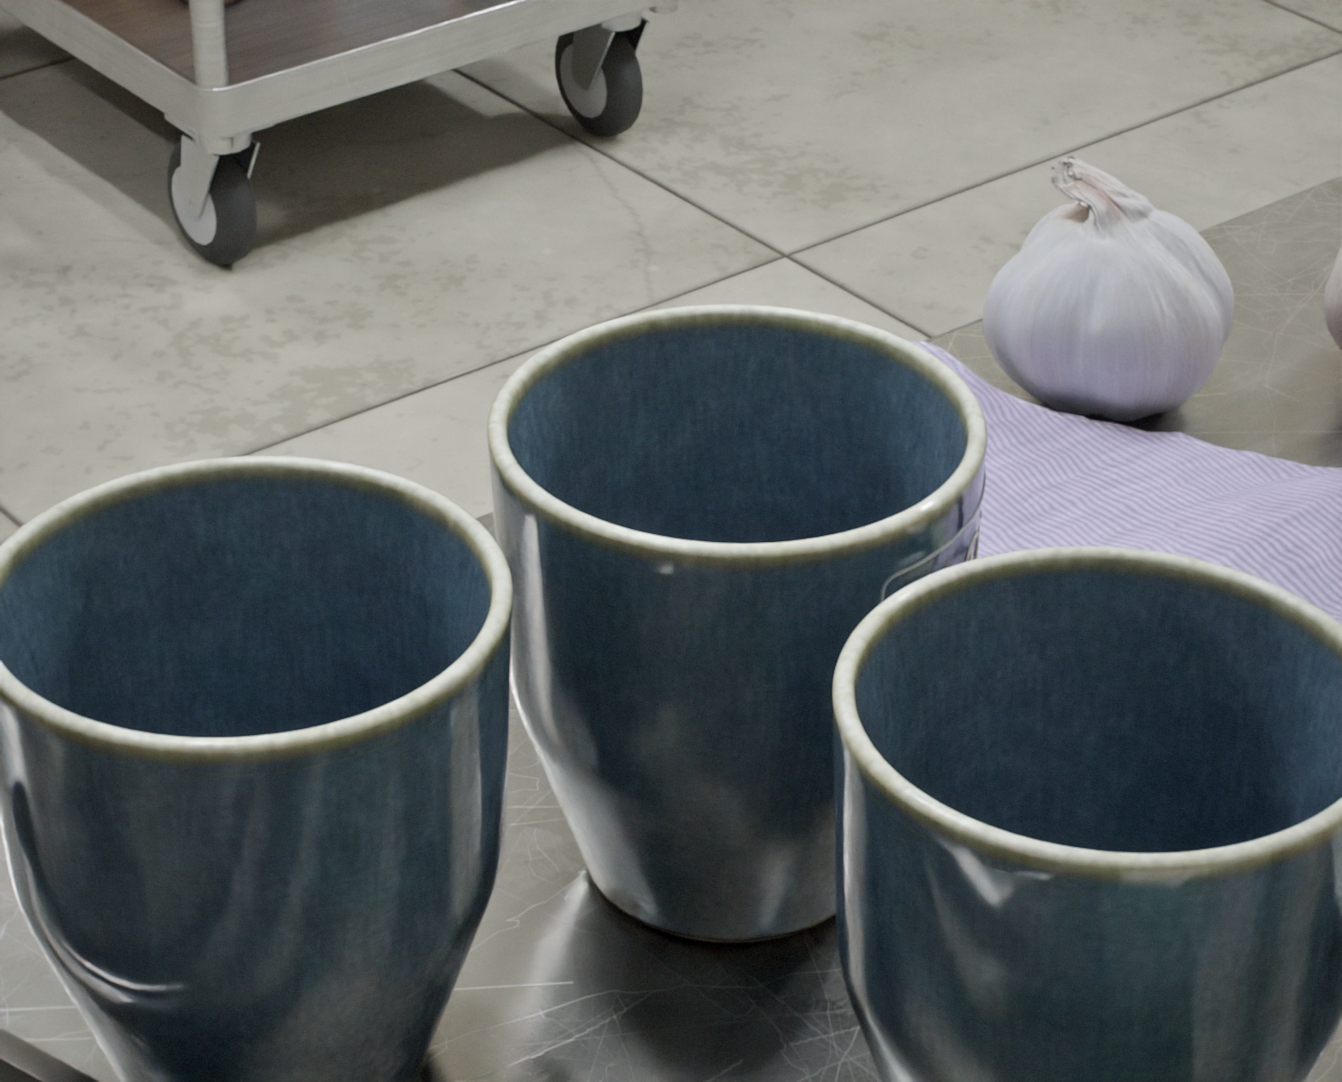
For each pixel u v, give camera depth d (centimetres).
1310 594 64.0
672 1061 53.9
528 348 252.8
